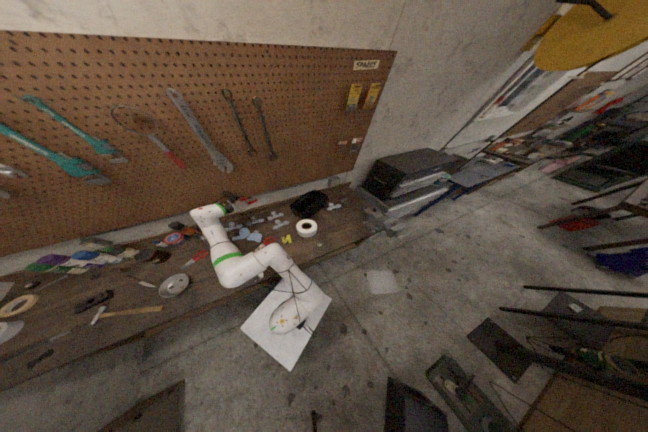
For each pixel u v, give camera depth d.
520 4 0.679
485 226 2.199
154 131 0.522
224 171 0.719
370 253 1.868
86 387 0.880
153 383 1.096
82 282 0.833
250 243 1.024
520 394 1.073
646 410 0.814
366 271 1.702
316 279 1.636
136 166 0.590
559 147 2.345
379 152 1.226
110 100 0.425
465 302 1.489
